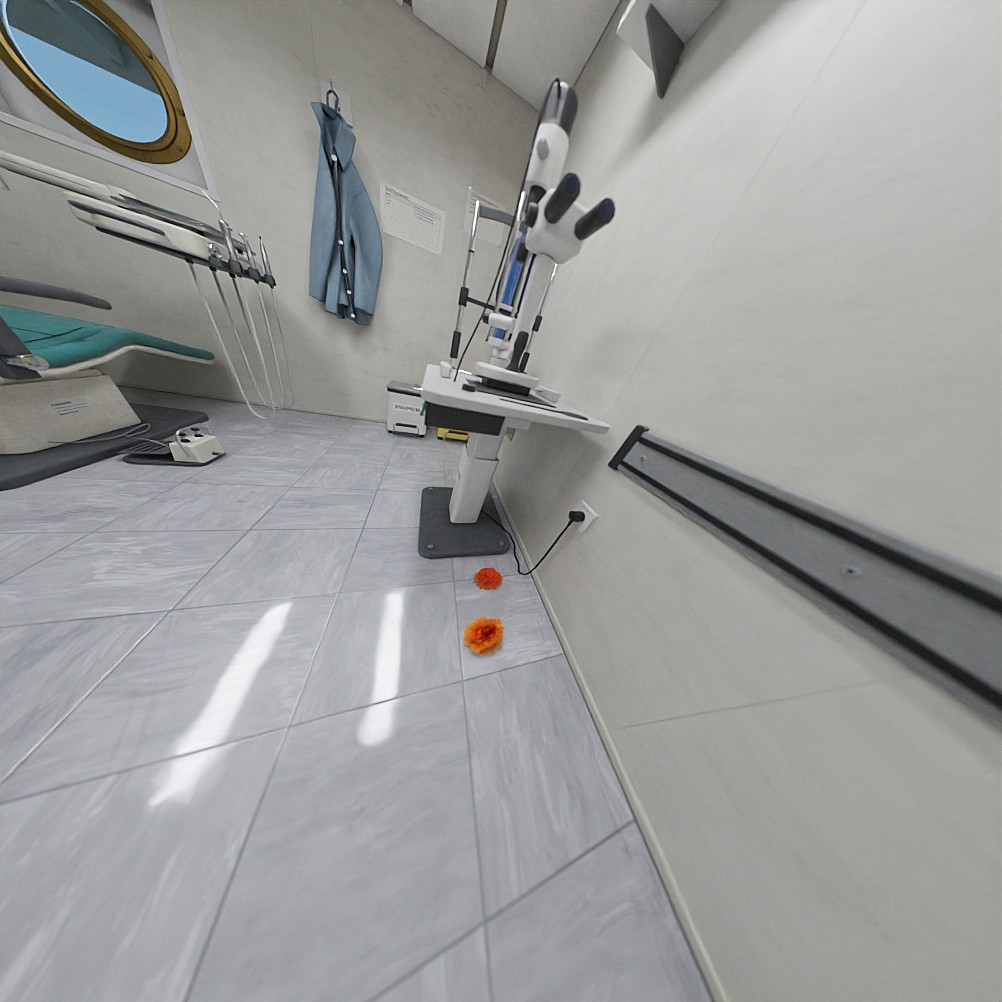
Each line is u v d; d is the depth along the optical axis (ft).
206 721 1.347
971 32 0.733
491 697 1.754
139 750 1.216
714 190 1.395
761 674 1.008
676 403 1.473
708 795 1.129
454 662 1.894
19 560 1.796
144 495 2.568
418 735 1.497
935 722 0.676
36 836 0.985
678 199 1.608
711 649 1.178
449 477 4.583
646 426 1.654
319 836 1.131
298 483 3.355
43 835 0.990
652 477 1.523
